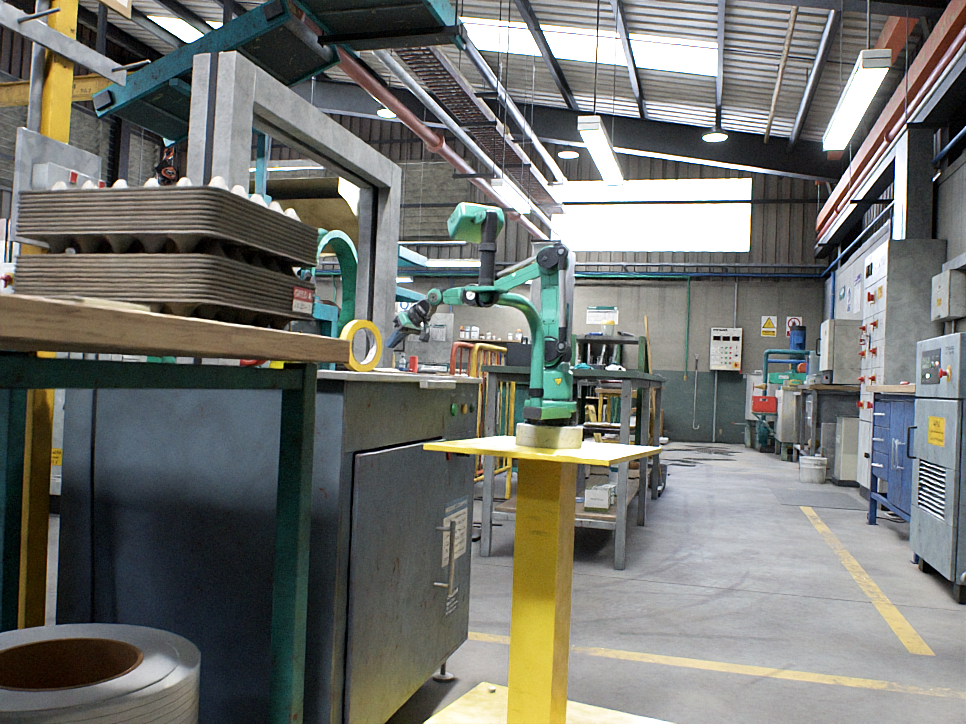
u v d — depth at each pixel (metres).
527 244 13.354
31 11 11.682
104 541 1.527
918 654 2.526
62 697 1.000
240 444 1.455
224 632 1.454
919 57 5.920
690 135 11.141
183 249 1.004
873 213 9.721
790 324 12.011
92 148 13.157
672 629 2.712
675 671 2.308
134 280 0.995
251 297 1.069
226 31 4.466
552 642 1.733
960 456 3.171
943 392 3.372
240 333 0.998
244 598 1.445
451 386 1.896
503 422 5.745
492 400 3.731
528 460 1.772
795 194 12.277
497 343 13.184
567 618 1.804
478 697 2.027
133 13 11.576
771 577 3.526
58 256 1.025
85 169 1.565
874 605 3.108
